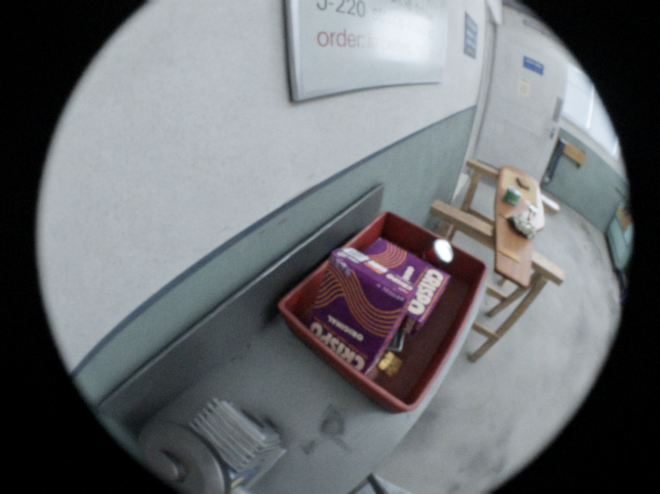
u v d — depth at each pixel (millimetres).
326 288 425
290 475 273
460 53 749
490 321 1262
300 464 294
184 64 177
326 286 425
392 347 458
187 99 208
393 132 619
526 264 687
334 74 339
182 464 139
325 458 306
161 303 299
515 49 1261
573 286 1315
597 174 1569
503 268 685
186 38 156
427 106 718
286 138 359
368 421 364
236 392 403
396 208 924
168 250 281
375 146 581
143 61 134
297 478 268
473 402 906
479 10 718
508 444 622
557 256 1596
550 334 1077
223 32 185
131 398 252
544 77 1216
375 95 475
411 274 505
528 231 759
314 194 487
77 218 145
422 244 630
